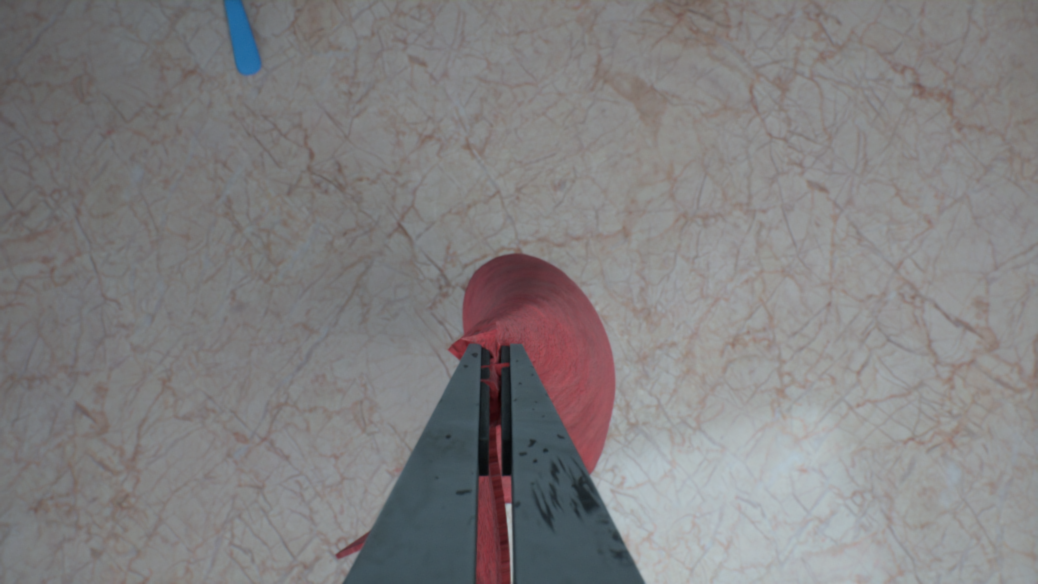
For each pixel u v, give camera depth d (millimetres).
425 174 680
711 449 620
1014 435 606
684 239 653
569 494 135
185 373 661
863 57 672
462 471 140
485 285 369
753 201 655
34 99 720
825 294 636
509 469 156
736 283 643
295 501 635
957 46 668
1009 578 588
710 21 688
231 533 634
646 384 633
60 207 698
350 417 645
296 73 706
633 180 666
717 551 605
